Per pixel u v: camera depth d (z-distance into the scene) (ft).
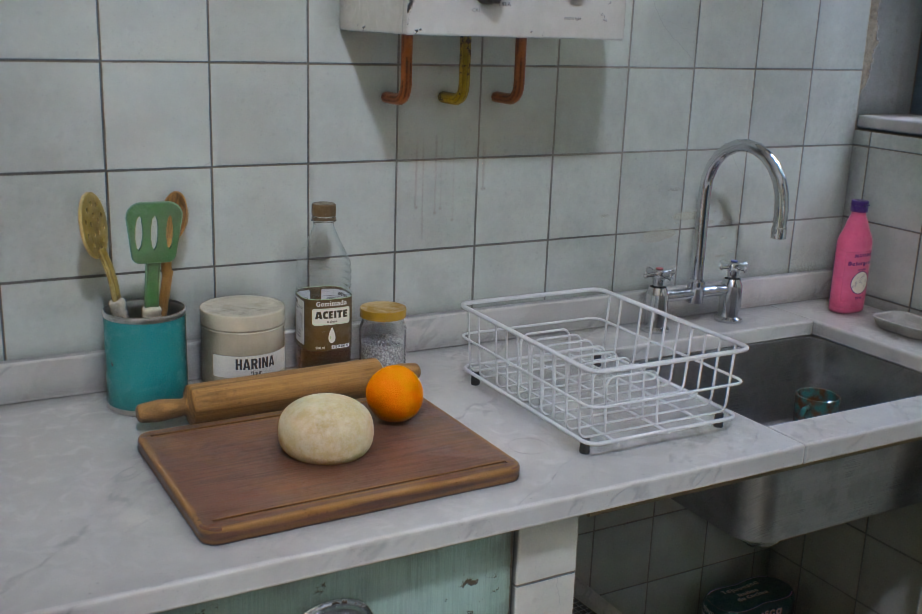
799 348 6.750
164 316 4.705
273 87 5.149
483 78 5.690
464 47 5.310
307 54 5.190
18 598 3.285
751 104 6.648
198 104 4.995
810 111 6.906
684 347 6.279
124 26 4.752
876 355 6.361
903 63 7.250
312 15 5.154
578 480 4.275
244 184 5.199
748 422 4.970
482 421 4.864
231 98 5.064
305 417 4.158
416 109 5.545
